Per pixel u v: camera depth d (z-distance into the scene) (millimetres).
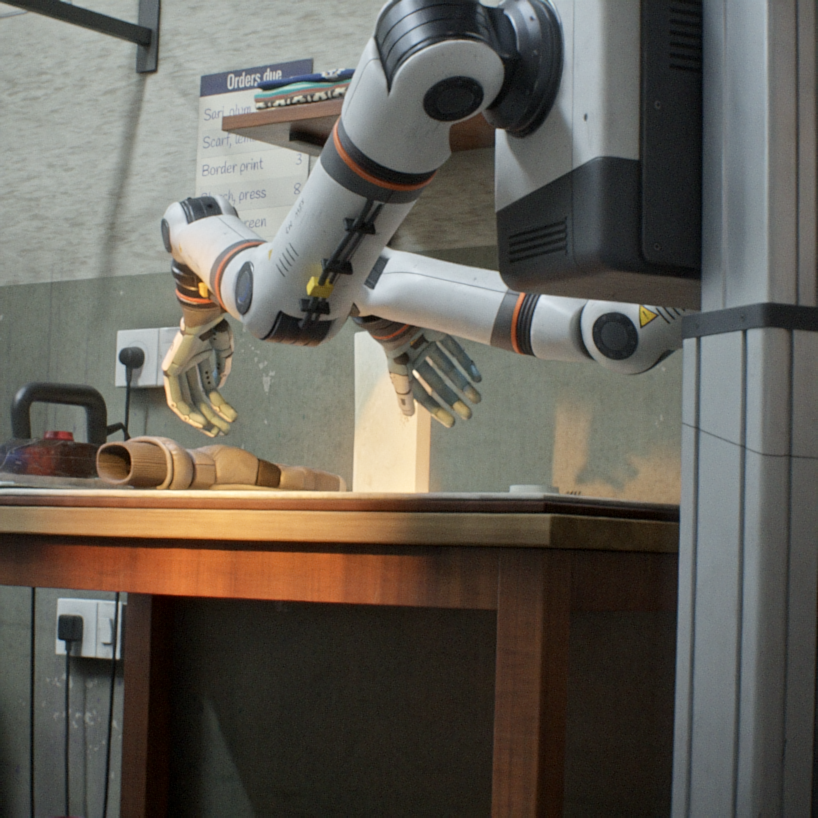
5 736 3183
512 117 1650
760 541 1447
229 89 3027
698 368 1539
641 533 2021
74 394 2632
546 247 1630
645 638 2518
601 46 1575
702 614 1504
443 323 2093
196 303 2186
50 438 2607
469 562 1973
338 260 1769
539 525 1898
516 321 2041
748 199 1513
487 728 2644
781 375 1462
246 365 2957
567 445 2616
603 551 2013
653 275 1582
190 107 3077
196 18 3089
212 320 2219
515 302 2043
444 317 2087
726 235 1541
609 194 1562
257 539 2104
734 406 1487
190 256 2084
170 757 2970
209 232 2058
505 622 1934
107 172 3169
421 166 1676
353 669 2785
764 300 1486
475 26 1610
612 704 2536
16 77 3321
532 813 1893
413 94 1608
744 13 1537
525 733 1907
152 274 3089
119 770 3028
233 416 2306
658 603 2096
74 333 3177
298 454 2882
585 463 2597
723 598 1481
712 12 1573
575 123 1599
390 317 2132
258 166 2977
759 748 1430
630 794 2506
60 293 3205
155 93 3124
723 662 1474
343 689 2792
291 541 2110
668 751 2481
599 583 2005
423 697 2710
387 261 2154
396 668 2742
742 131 1530
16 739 3167
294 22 2969
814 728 1451
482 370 2708
